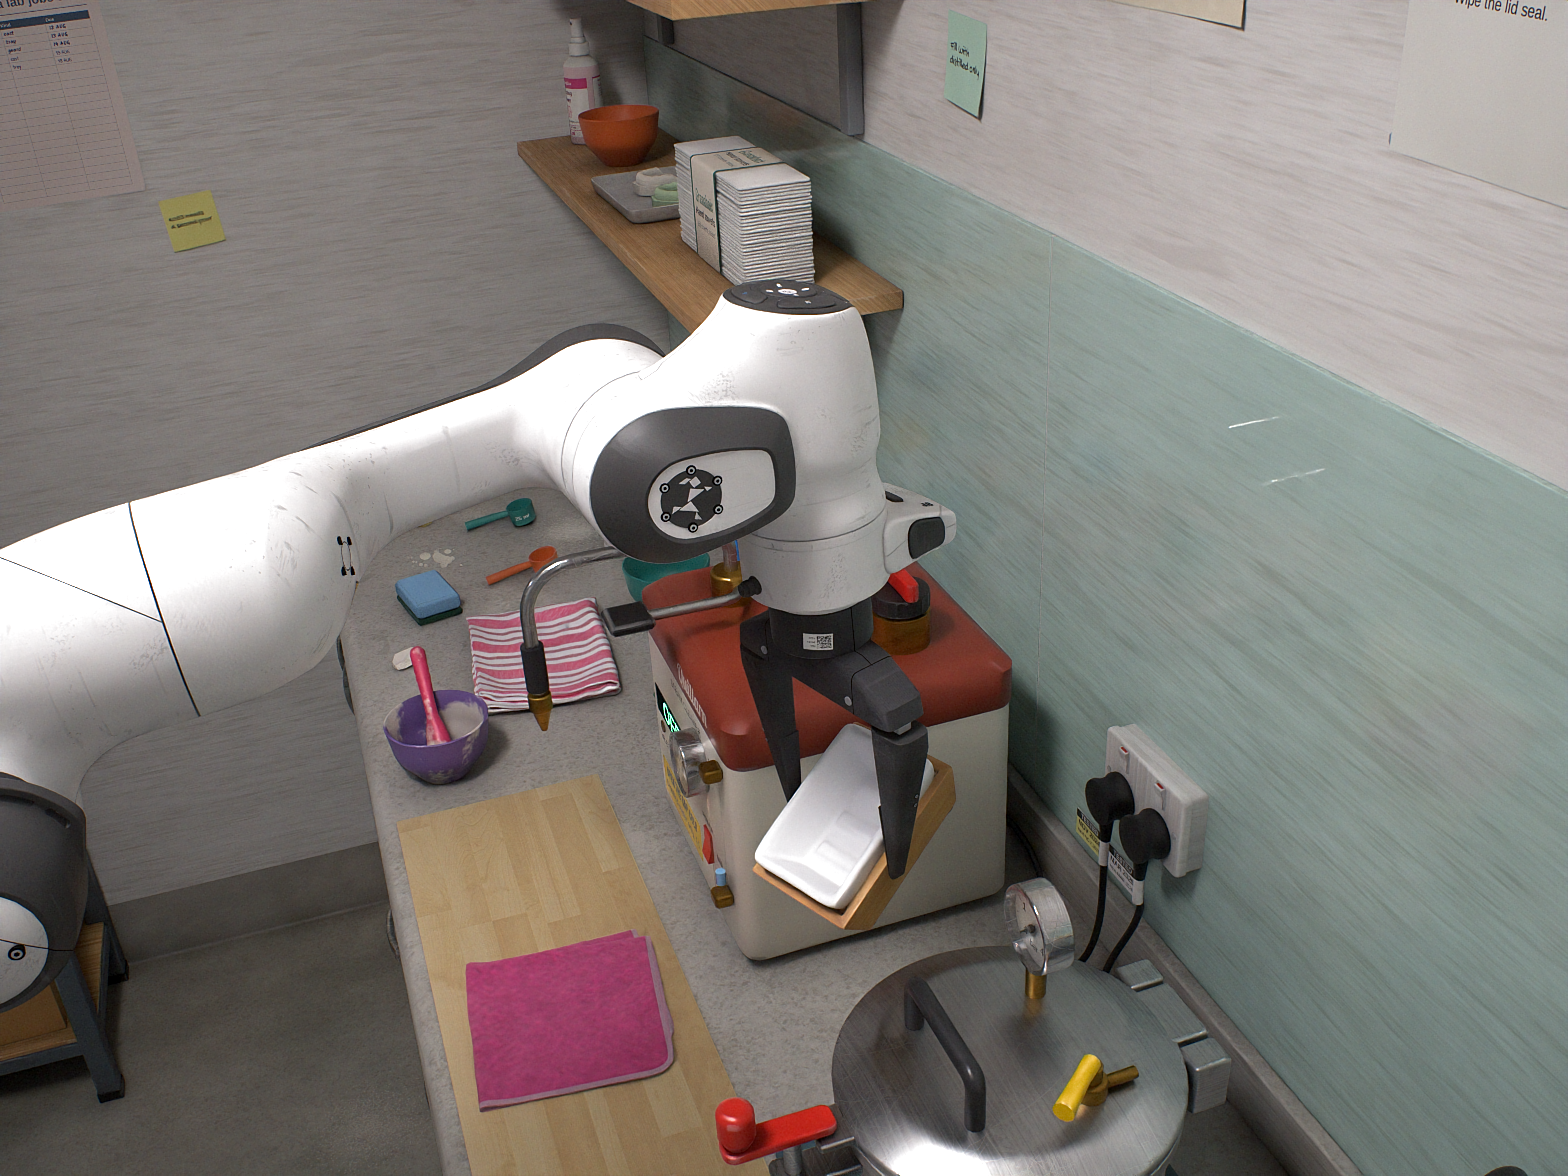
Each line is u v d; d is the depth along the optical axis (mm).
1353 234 872
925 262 1454
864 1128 912
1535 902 830
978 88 1278
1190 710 1150
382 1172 2257
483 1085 1224
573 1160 1163
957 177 1361
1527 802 821
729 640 1326
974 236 1339
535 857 1499
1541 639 787
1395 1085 990
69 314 2189
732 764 1233
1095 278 1153
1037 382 1282
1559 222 726
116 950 2622
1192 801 1145
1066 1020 968
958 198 1354
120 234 2165
